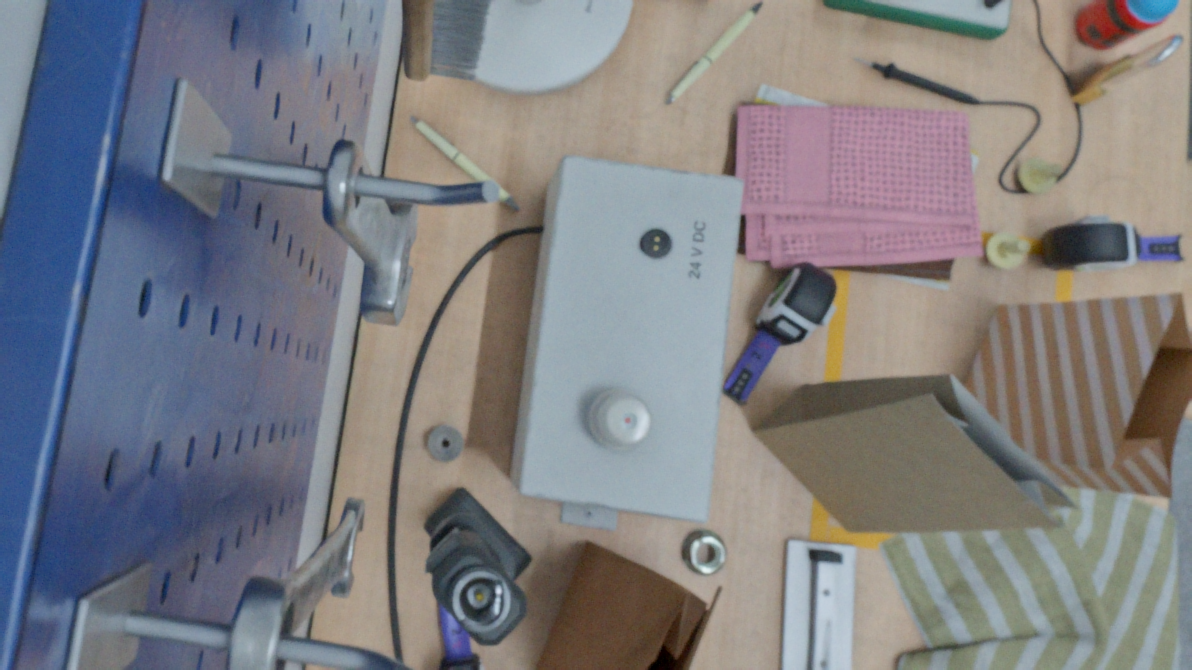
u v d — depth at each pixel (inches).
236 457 15.54
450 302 40.47
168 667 13.08
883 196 39.76
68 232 8.26
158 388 10.74
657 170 36.01
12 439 8.02
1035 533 38.35
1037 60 41.83
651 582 32.23
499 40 41.06
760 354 39.86
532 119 41.55
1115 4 39.29
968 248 39.33
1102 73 40.36
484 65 41.02
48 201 8.30
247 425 16.04
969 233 39.41
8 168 8.48
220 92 11.50
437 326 40.14
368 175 11.13
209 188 11.19
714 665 38.45
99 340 8.73
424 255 40.75
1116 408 31.22
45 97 8.42
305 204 18.51
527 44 41.02
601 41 41.15
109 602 9.76
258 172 11.10
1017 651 37.57
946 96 41.36
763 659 38.48
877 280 40.54
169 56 9.52
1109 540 38.83
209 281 12.24
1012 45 41.92
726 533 39.15
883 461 32.97
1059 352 35.36
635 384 34.92
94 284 8.42
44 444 8.02
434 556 27.34
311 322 21.54
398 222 16.35
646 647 30.17
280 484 20.53
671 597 30.54
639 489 34.41
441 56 20.33
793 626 38.34
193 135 10.28
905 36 41.99
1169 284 40.47
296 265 18.49
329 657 10.32
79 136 8.38
